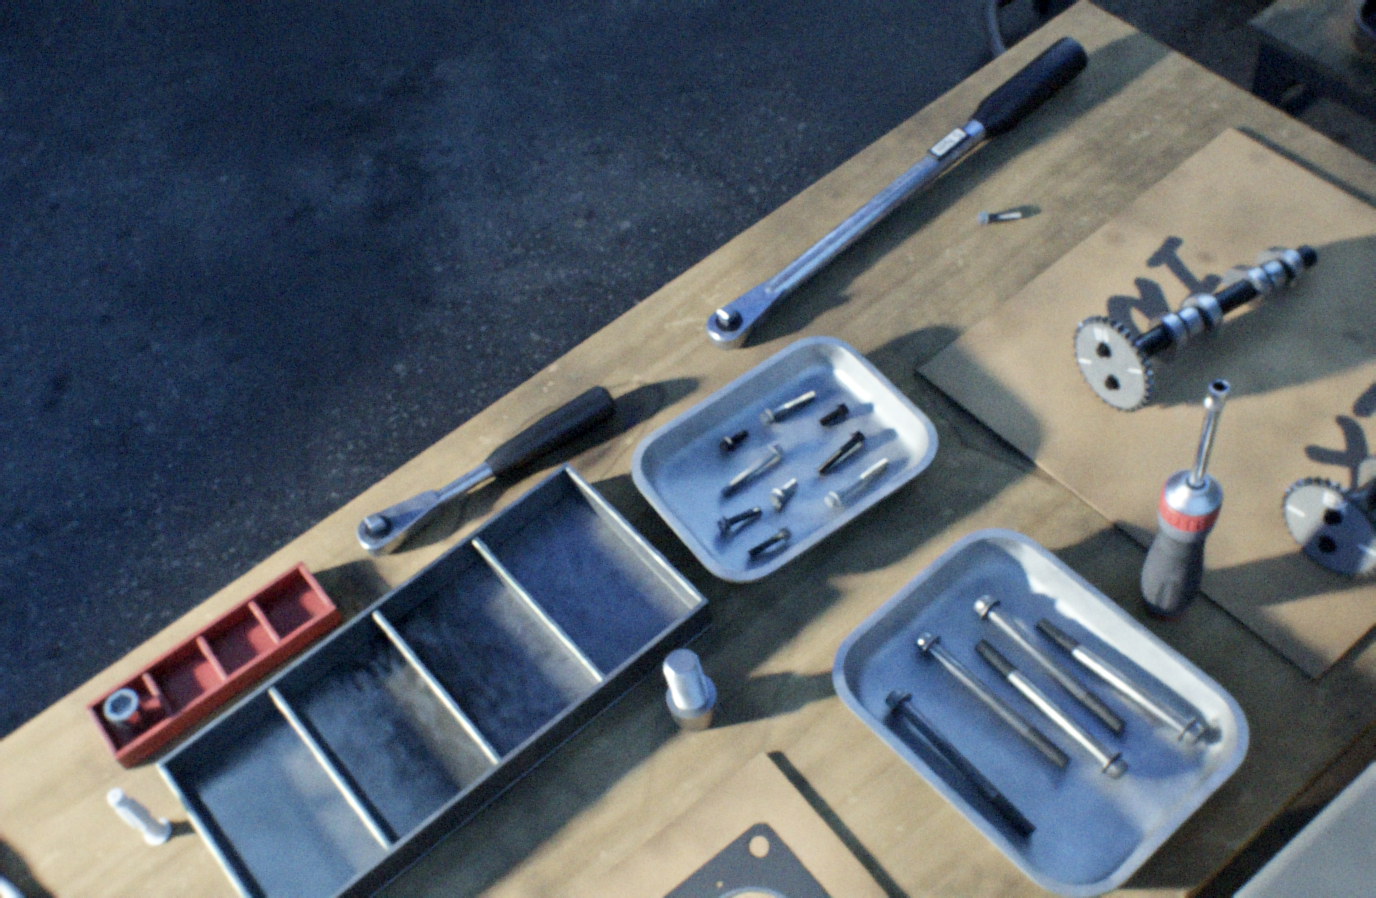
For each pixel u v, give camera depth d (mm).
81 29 2758
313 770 929
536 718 928
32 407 2230
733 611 958
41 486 2139
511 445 1031
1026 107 1154
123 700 954
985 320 1061
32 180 2530
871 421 1025
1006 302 1068
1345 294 1032
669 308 1113
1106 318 967
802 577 965
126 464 2141
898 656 921
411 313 2235
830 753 893
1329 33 1242
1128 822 842
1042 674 901
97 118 2602
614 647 950
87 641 1975
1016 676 891
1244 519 942
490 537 994
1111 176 1129
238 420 2160
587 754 914
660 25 2541
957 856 847
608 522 999
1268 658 890
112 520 2086
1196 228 1084
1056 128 1166
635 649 947
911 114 2335
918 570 957
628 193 2319
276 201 2418
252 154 2492
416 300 2249
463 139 2443
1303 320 1024
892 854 853
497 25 2601
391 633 948
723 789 885
